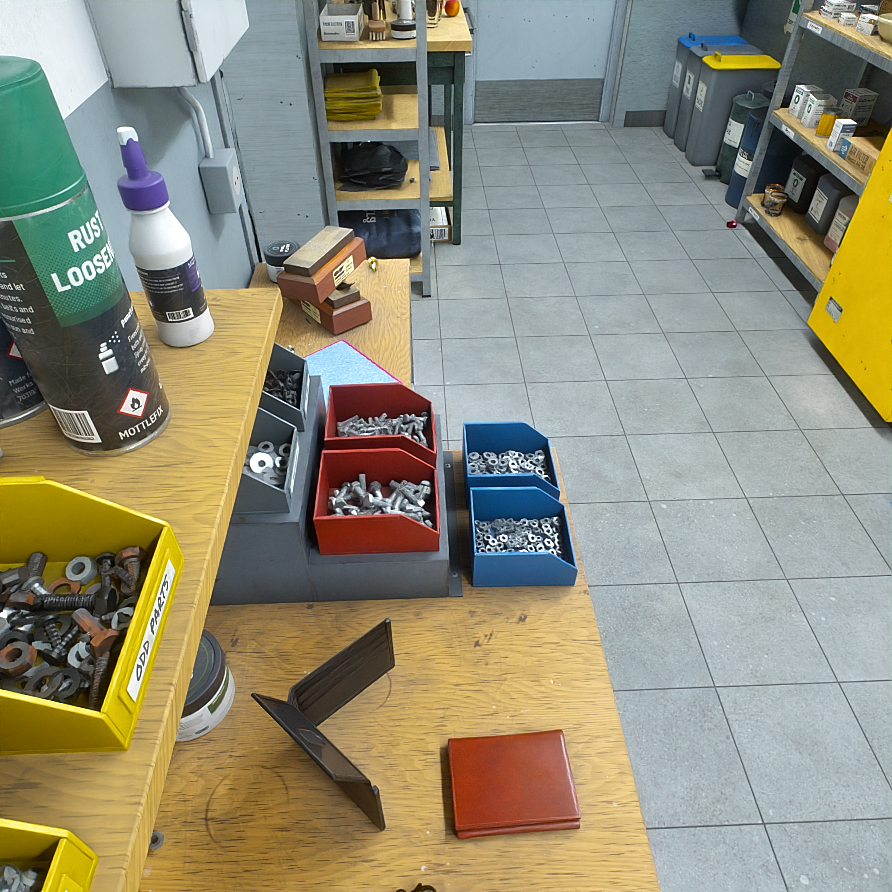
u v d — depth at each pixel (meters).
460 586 0.775
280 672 0.700
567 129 4.471
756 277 3.030
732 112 3.621
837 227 2.860
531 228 3.405
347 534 0.700
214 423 0.426
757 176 3.266
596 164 4.021
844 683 1.616
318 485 0.714
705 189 3.742
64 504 0.313
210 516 0.370
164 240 0.436
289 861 0.573
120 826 0.256
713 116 3.788
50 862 0.244
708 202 3.617
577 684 0.688
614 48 4.266
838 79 3.204
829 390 2.434
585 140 4.317
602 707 0.670
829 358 2.577
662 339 2.678
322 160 2.510
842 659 1.662
